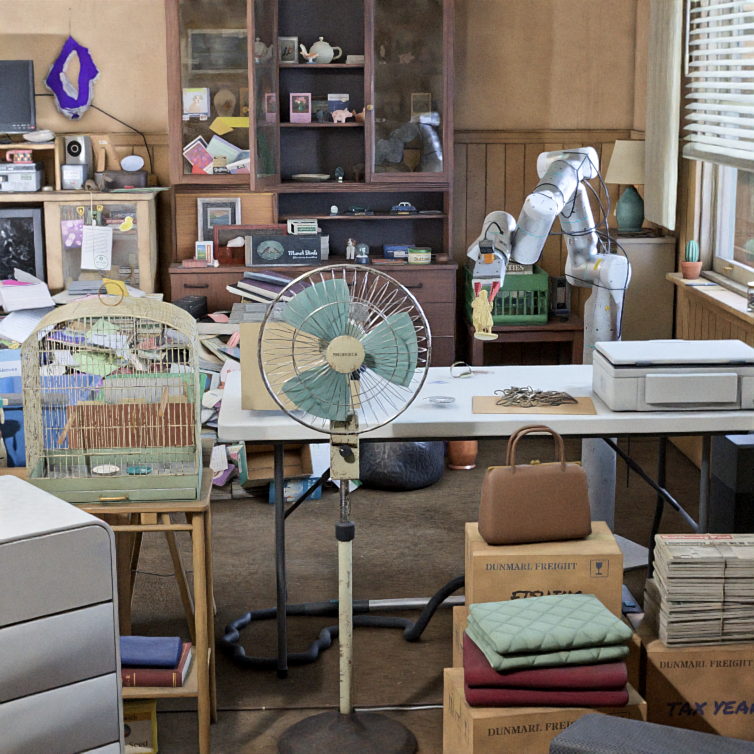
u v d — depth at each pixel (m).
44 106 7.074
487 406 3.996
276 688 3.944
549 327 7.005
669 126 5.981
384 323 3.341
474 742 3.148
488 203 7.307
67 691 2.561
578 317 7.235
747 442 4.407
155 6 7.013
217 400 5.875
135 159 6.841
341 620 3.516
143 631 4.351
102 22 7.012
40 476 3.466
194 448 3.579
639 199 6.660
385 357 3.337
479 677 3.175
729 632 3.559
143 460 3.573
